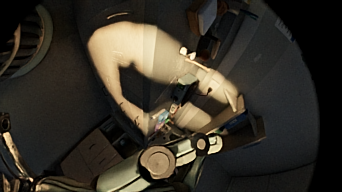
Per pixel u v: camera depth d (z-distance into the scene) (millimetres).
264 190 282
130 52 198
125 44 182
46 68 259
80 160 923
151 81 223
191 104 820
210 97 611
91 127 1182
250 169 588
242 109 304
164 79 268
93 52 338
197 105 741
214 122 623
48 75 310
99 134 1130
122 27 134
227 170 971
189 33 154
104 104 1125
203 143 53
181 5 61
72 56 391
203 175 970
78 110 816
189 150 52
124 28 135
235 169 818
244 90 352
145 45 142
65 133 801
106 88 635
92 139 1083
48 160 659
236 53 236
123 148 1608
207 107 698
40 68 211
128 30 136
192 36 173
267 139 322
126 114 713
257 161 472
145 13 76
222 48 290
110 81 465
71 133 893
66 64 396
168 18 85
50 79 347
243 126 496
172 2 51
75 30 236
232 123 418
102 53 291
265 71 159
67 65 410
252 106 356
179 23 107
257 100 302
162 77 249
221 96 527
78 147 998
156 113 461
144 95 296
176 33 132
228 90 453
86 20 140
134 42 161
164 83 289
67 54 342
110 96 710
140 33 131
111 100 784
